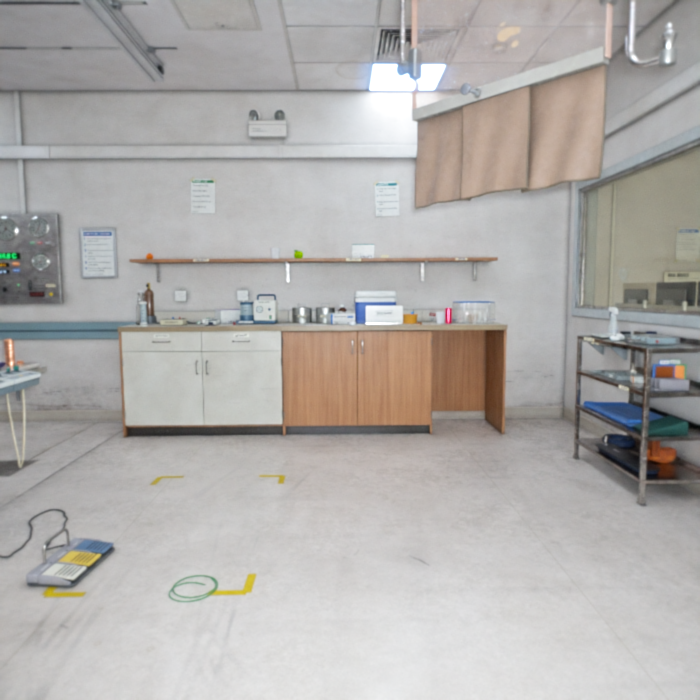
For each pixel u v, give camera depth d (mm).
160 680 1727
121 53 4147
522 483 3474
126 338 4545
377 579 2325
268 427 4693
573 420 5014
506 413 5240
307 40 3955
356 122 4969
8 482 3548
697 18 3250
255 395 4604
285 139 4976
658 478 3126
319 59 4283
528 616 2055
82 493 3344
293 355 4576
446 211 5055
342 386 4606
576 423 3953
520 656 1831
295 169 5002
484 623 2013
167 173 4991
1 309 5089
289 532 2785
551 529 2803
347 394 4613
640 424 3261
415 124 4977
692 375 3319
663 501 3165
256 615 2071
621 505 3110
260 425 4650
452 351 5154
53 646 1896
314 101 4947
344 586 2272
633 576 2338
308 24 3718
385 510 3058
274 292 5106
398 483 3487
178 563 2472
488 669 1769
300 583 2297
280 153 4938
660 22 3623
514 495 3271
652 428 3152
